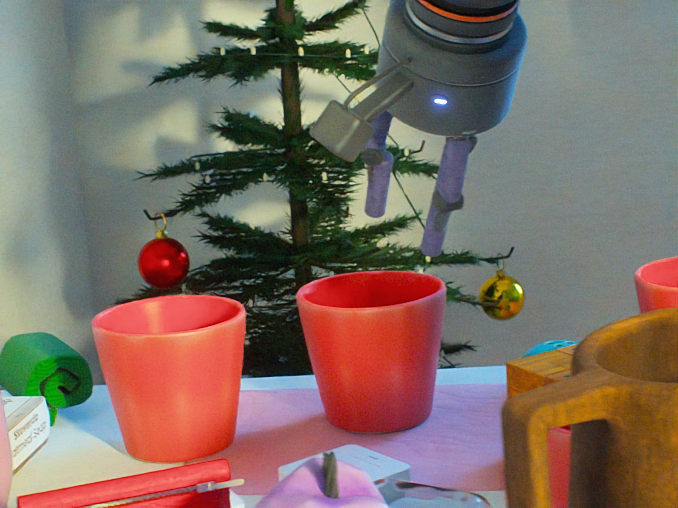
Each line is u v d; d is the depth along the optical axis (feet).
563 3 5.880
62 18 5.938
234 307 3.531
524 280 6.127
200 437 3.407
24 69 5.315
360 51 4.798
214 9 5.944
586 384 1.985
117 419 3.467
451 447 3.410
